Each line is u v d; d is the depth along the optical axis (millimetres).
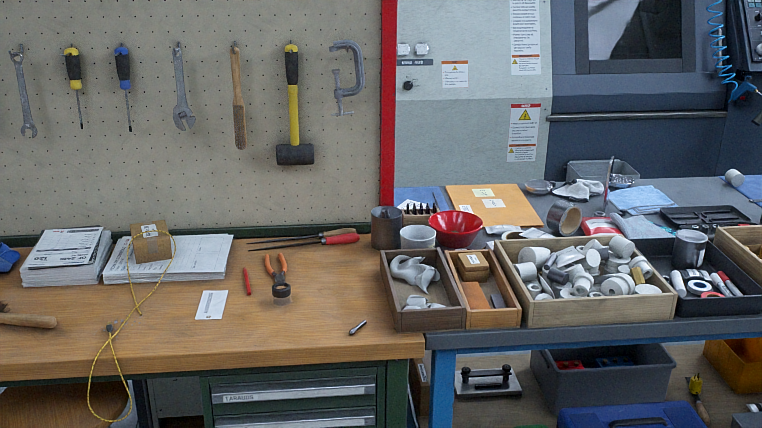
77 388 1912
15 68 1838
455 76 3637
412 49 3612
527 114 3713
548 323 1702
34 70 1893
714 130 3857
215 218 2111
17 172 1997
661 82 3771
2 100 1915
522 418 2430
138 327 1695
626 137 3822
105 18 1859
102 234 2012
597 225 2102
